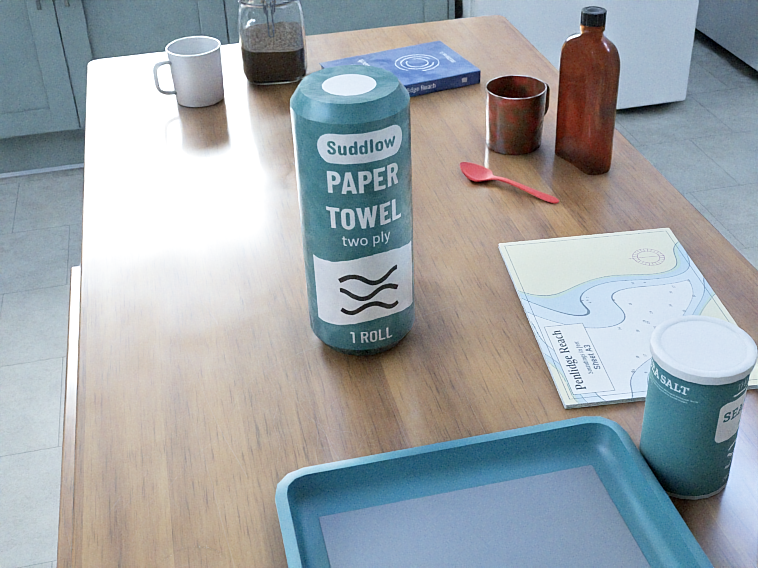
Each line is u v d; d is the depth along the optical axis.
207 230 1.287
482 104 1.577
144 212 1.331
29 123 2.926
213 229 1.289
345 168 0.931
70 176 3.050
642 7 3.036
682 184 2.875
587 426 0.921
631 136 3.140
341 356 1.062
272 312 1.133
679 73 3.185
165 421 0.987
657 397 0.845
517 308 1.122
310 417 0.984
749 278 1.155
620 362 1.029
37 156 3.052
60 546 1.244
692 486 0.868
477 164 1.389
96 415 0.998
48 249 2.704
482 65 1.708
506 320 1.105
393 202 0.968
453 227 1.272
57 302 2.494
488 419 0.973
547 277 1.162
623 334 1.068
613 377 1.010
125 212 1.333
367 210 0.957
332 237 0.976
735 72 3.524
